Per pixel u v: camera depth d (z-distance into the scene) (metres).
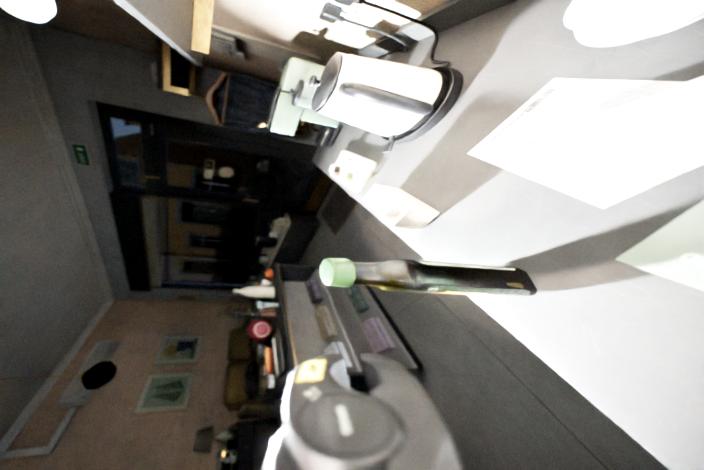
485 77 0.333
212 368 3.179
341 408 0.093
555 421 0.743
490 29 0.341
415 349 1.276
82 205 2.485
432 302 1.237
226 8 0.589
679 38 0.184
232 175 2.583
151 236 3.051
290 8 0.511
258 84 1.586
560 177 0.234
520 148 0.273
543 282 0.230
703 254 0.134
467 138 0.340
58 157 2.076
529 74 0.280
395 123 0.414
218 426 2.624
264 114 1.731
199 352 3.323
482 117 0.325
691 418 0.149
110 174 2.403
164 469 2.243
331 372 0.130
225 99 1.546
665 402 0.159
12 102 1.594
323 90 0.383
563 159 0.234
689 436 0.149
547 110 0.255
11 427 2.248
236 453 2.275
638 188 0.187
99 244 2.934
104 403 2.602
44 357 2.514
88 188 2.370
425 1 0.380
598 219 0.204
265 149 2.403
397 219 0.363
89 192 2.403
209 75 1.800
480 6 0.341
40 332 2.366
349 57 0.355
